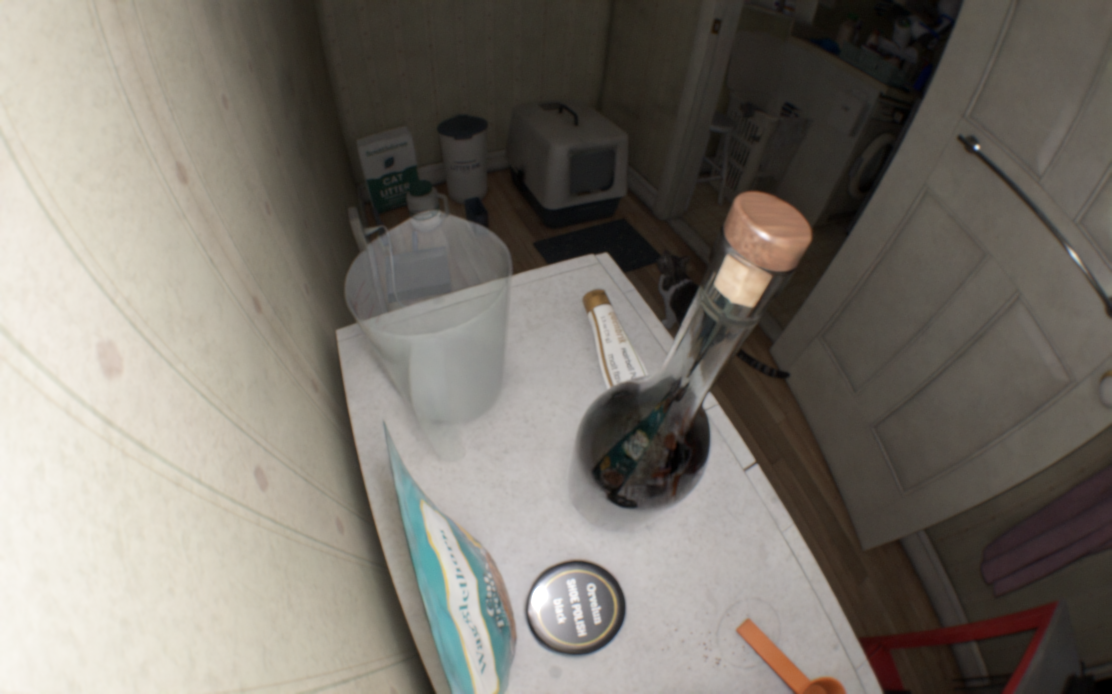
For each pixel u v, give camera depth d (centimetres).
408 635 29.6
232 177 22.8
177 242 14.4
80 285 7.4
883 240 82.1
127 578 6.3
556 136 145.4
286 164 40.8
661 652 25.9
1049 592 40.3
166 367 11.9
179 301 13.9
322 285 48.7
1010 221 44.8
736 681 24.0
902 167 69.7
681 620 27.4
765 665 24.5
